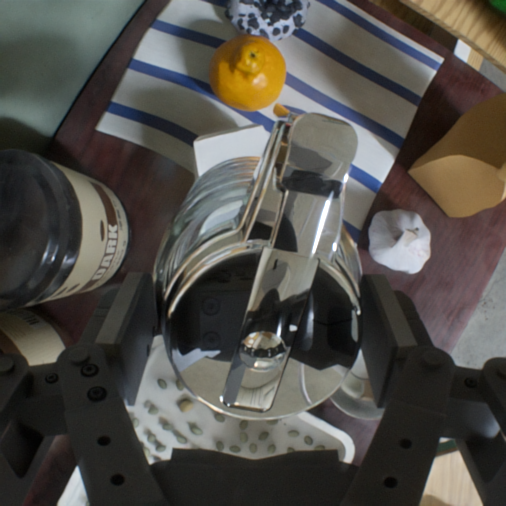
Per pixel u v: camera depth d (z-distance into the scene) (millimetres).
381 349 110
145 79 414
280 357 112
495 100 305
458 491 575
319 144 97
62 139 417
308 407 118
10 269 263
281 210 103
